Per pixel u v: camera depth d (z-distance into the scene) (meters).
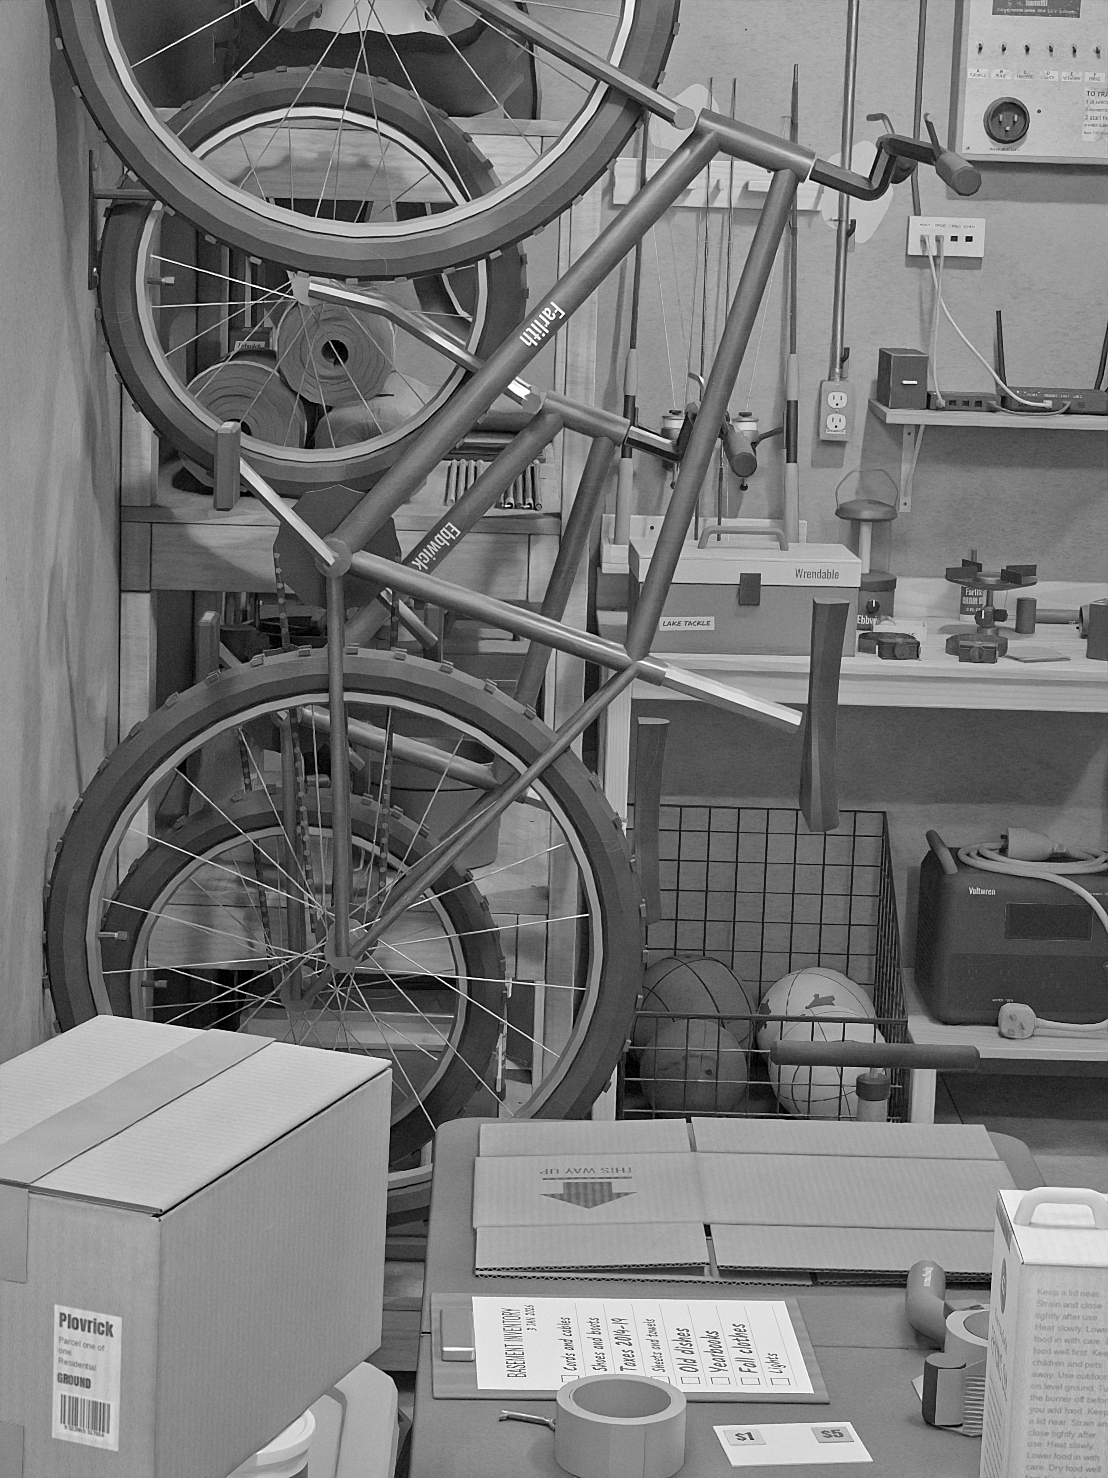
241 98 3.752
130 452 4.092
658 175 3.373
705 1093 5.423
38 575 3.408
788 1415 2.554
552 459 4.844
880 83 5.605
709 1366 2.637
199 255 5.016
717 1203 2.994
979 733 5.824
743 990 5.679
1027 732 5.825
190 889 4.207
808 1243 2.895
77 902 3.504
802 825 5.853
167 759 3.485
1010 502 5.746
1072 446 5.728
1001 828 5.858
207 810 3.919
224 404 4.209
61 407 3.546
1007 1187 3.066
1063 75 5.501
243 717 3.477
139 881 3.930
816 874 5.870
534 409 3.793
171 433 3.829
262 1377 1.950
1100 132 5.520
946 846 5.863
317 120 4.018
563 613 4.137
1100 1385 2.196
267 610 5.703
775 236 3.384
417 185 4.035
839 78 5.603
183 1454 1.855
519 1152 3.151
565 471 4.103
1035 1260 2.183
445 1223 2.970
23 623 3.311
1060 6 5.479
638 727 3.910
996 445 5.726
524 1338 2.684
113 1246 1.805
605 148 3.357
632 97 3.319
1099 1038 5.474
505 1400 2.565
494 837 4.399
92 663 3.883
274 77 3.753
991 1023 5.544
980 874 5.484
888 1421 2.549
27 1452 1.848
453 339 3.871
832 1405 2.577
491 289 3.807
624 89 3.313
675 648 5.276
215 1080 2.031
